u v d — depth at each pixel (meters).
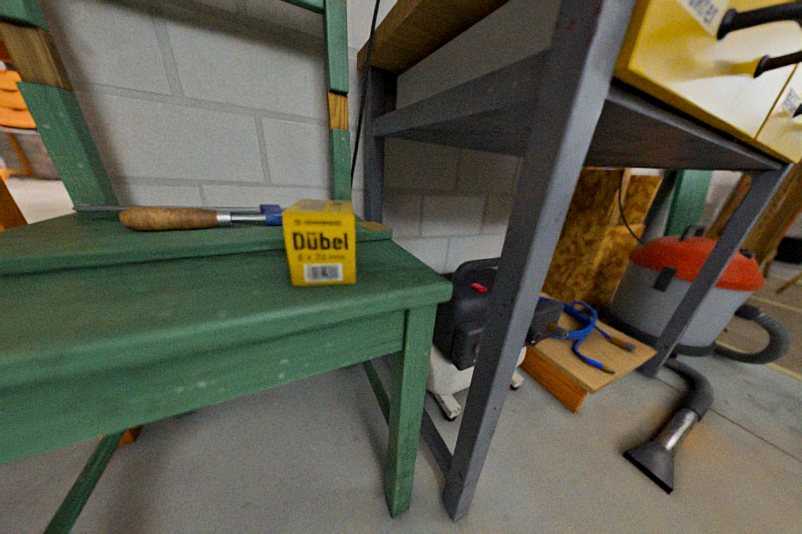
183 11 0.401
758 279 0.699
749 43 0.231
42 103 0.305
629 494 0.472
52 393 0.143
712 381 0.779
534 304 0.252
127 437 0.475
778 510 0.468
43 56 0.300
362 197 0.654
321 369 0.227
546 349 0.701
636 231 1.031
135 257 0.208
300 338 0.204
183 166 0.472
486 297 0.495
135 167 0.444
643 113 0.227
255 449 0.492
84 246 0.202
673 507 0.458
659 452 0.522
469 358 0.478
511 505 0.441
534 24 0.229
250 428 0.529
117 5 0.370
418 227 0.774
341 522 0.402
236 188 0.523
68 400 0.148
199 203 0.505
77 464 0.445
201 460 0.466
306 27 0.475
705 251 0.735
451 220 0.822
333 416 0.569
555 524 0.422
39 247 0.193
